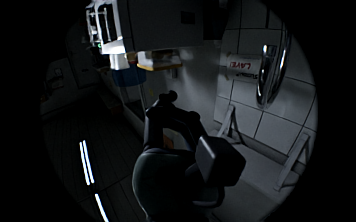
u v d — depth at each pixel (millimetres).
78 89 3355
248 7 365
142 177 98
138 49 344
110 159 1930
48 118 3005
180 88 846
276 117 438
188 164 103
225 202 927
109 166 1809
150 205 86
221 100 614
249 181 432
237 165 54
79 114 3340
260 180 426
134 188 99
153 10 324
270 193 376
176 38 410
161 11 340
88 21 432
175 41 412
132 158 1946
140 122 1962
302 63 311
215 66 577
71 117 3209
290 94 375
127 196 1412
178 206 82
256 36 390
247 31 406
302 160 394
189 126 149
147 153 111
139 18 311
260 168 472
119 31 304
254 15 364
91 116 3204
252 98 489
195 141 138
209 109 710
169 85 937
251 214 730
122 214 1220
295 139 403
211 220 1150
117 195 1418
